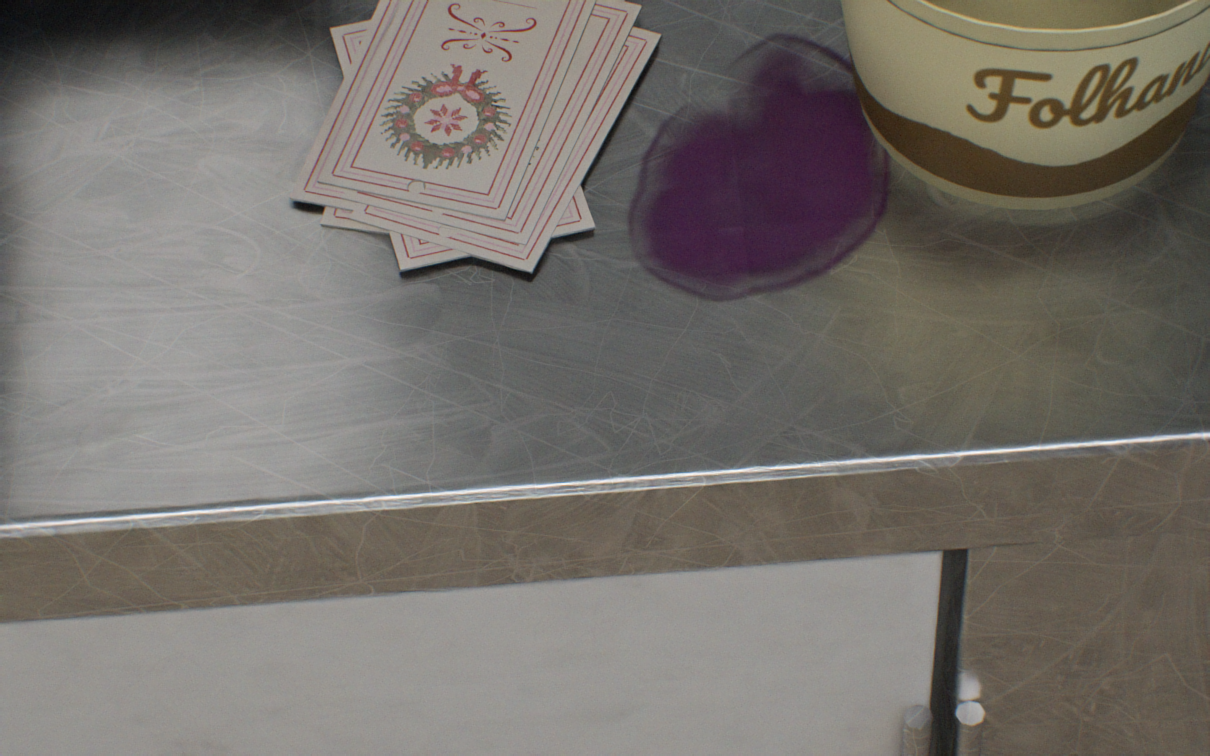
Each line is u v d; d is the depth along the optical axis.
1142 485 0.760
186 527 0.745
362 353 0.772
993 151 0.775
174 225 0.801
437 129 0.814
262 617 0.792
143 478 0.750
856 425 0.753
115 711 0.819
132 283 0.789
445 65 0.828
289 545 0.754
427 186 0.801
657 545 0.765
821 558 0.774
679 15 0.843
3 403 0.766
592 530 0.758
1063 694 0.846
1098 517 0.769
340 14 0.847
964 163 0.784
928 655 0.827
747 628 0.811
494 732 0.840
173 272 0.791
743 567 0.790
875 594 0.803
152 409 0.763
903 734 0.848
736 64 0.831
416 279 0.787
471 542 0.758
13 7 0.853
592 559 0.767
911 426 0.753
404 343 0.774
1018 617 0.816
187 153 0.817
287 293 0.785
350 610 0.792
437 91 0.822
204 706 0.821
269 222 0.801
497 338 0.774
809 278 0.783
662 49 0.835
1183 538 0.794
